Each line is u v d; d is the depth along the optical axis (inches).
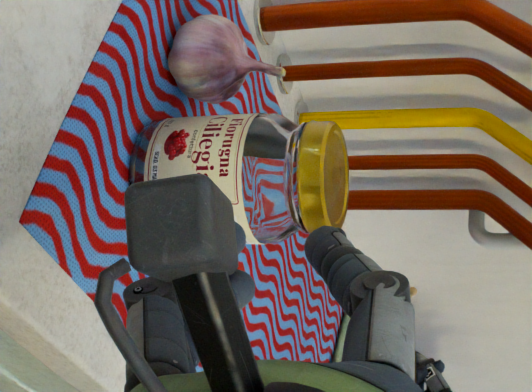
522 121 25.83
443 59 22.63
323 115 26.02
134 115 14.89
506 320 39.39
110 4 13.91
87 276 13.15
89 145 13.25
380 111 25.40
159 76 15.94
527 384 47.00
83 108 13.03
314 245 11.00
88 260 13.19
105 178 13.80
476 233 28.79
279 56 24.19
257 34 22.14
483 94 25.12
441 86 25.25
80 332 12.92
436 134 27.48
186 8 17.24
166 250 5.18
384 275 9.37
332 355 31.22
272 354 23.39
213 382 6.20
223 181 13.77
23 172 11.38
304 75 24.14
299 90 26.64
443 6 20.39
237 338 5.92
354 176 30.79
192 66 15.56
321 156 13.44
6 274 10.91
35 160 11.70
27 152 11.48
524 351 42.50
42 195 11.83
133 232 5.25
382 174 30.29
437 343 43.54
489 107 25.61
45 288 11.93
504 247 28.30
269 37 22.74
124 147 14.50
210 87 15.94
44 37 11.84
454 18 20.57
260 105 22.41
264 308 22.66
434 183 30.11
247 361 6.03
